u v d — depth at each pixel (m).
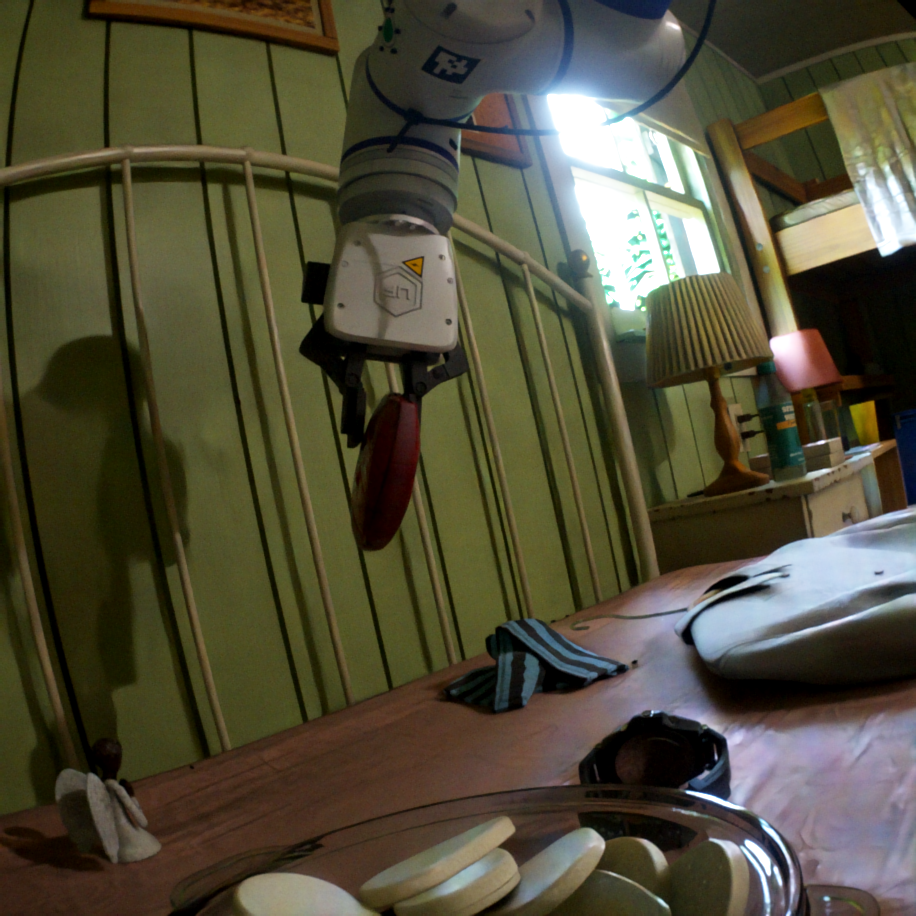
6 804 0.611
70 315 0.764
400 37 0.487
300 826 0.447
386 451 0.503
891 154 1.673
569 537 1.276
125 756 0.718
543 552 1.223
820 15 2.185
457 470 1.125
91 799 0.387
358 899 0.261
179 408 0.842
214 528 0.847
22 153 0.735
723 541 1.309
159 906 0.339
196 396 0.860
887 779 0.303
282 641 0.879
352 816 0.452
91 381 0.772
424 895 0.244
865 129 1.720
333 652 0.924
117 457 0.780
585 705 0.594
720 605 0.642
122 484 0.779
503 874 0.242
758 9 2.191
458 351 0.598
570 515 1.288
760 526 1.254
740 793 0.355
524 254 1.258
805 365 1.804
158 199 0.861
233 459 0.880
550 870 0.252
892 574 0.634
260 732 0.834
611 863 0.250
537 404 1.281
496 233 1.295
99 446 0.767
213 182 0.920
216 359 0.886
